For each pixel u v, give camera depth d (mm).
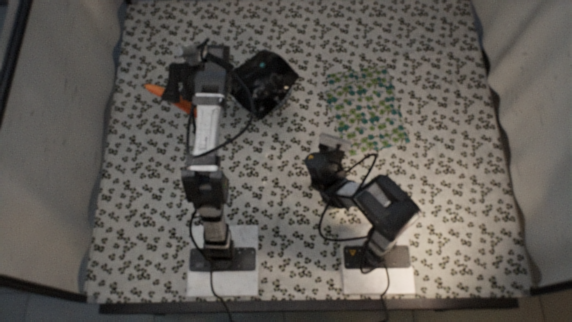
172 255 1384
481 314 2106
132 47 1683
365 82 1613
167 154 1515
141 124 1559
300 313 2108
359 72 1637
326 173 1234
